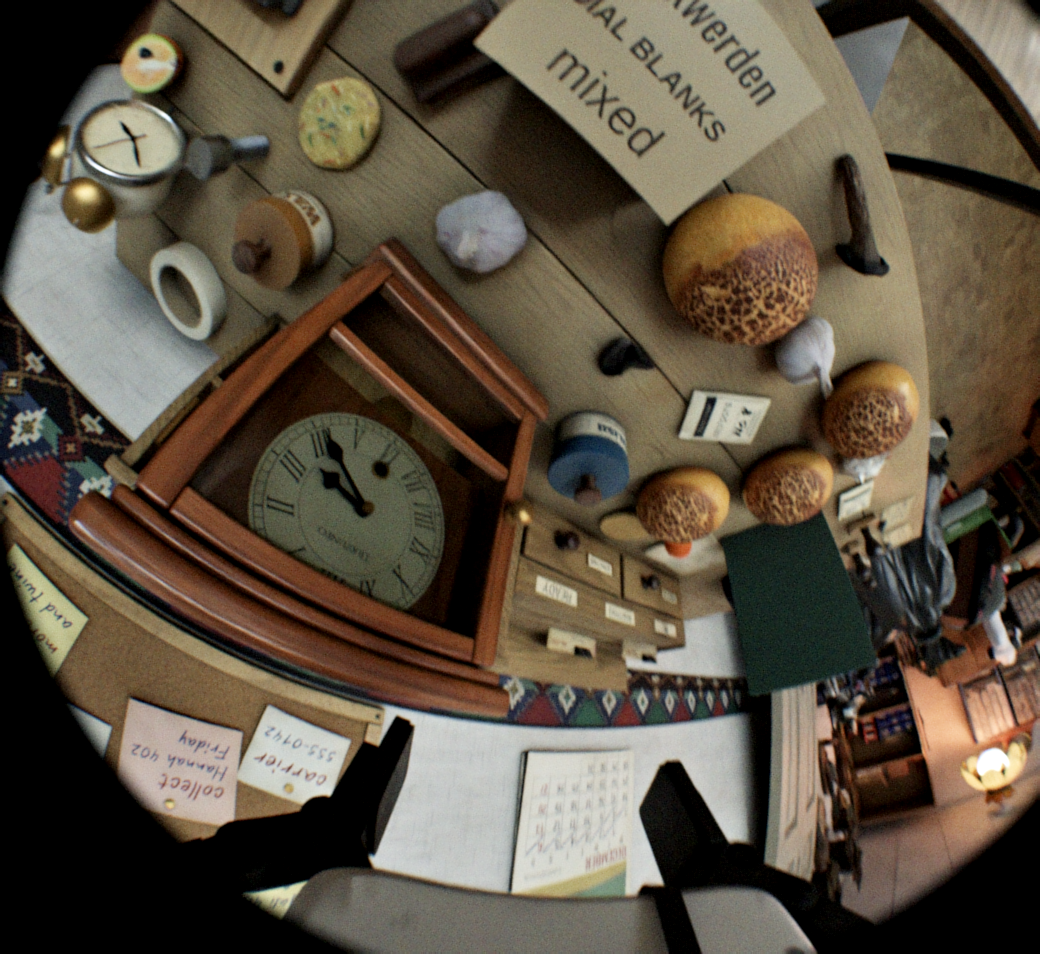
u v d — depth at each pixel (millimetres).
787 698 761
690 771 538
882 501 463
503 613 321
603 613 431
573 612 394
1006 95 103
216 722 140
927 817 768
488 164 201
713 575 624
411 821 205
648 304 269
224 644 193
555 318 280
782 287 184
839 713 1033
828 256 229
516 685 422
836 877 433
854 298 250
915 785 1031
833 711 1106
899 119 580
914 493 453
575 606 402
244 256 163
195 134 145
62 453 118
